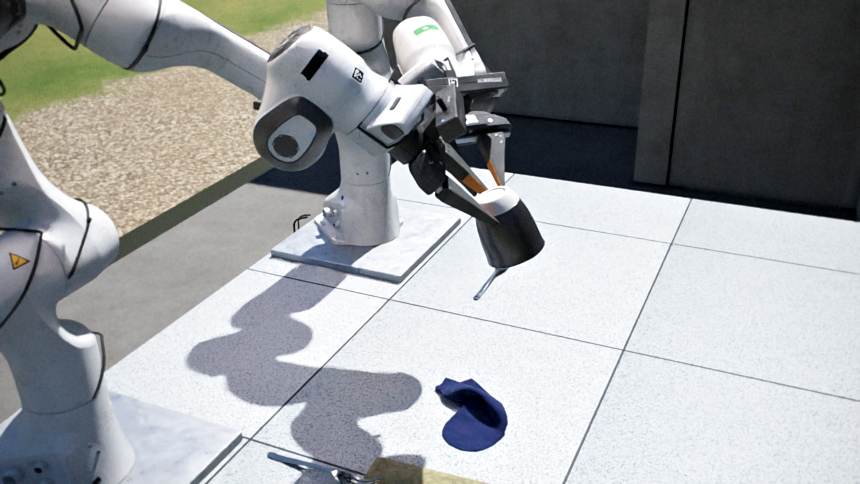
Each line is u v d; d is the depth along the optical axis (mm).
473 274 1766
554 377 1424
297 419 1335
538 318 1599
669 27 4152
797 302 1632
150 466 1216
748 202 4298
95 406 1139
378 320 1605
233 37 1098
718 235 1911
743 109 4183
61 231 1059
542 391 1389
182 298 3517
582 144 5161
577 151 5048
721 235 1911
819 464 1214
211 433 1281
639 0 5064
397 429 1307
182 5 1033
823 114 4042
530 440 1277
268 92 1030
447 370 1449
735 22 4032
